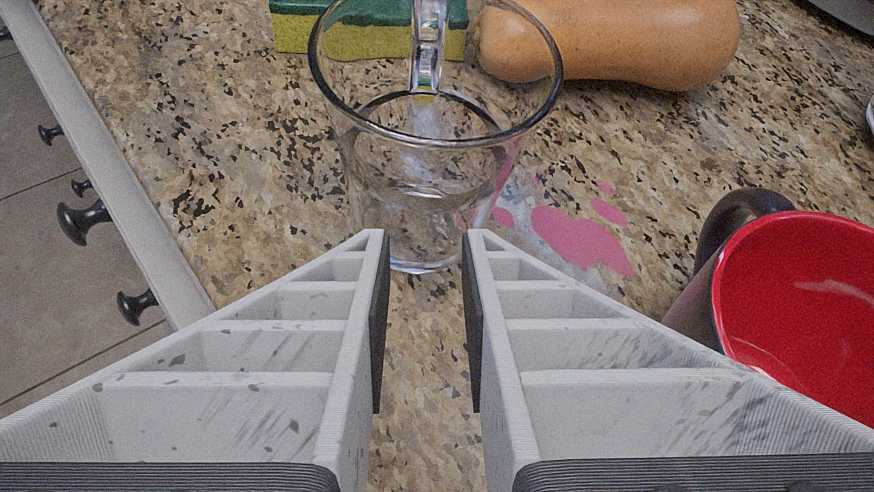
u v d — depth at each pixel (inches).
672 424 2.92
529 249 10.56
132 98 11.47
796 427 2.66
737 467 2.26
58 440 2.64
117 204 12.79
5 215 50.64
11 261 48.36
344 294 3.78
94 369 44.33
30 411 2.53
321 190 10.76
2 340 44.71
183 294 11.81
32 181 52.84
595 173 11.74
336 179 10.94
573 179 11.59
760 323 9.06
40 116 57.01
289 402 2.81
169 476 2.19
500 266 4.32
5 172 53.04
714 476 2.22
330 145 11.37
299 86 12.15
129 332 46.22
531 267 4.18
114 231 50.99
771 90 13.83
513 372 2.86
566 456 2.99
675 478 2.21
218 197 10.43
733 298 8.75
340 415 2.54
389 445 8.43
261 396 2.79
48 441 2.60
